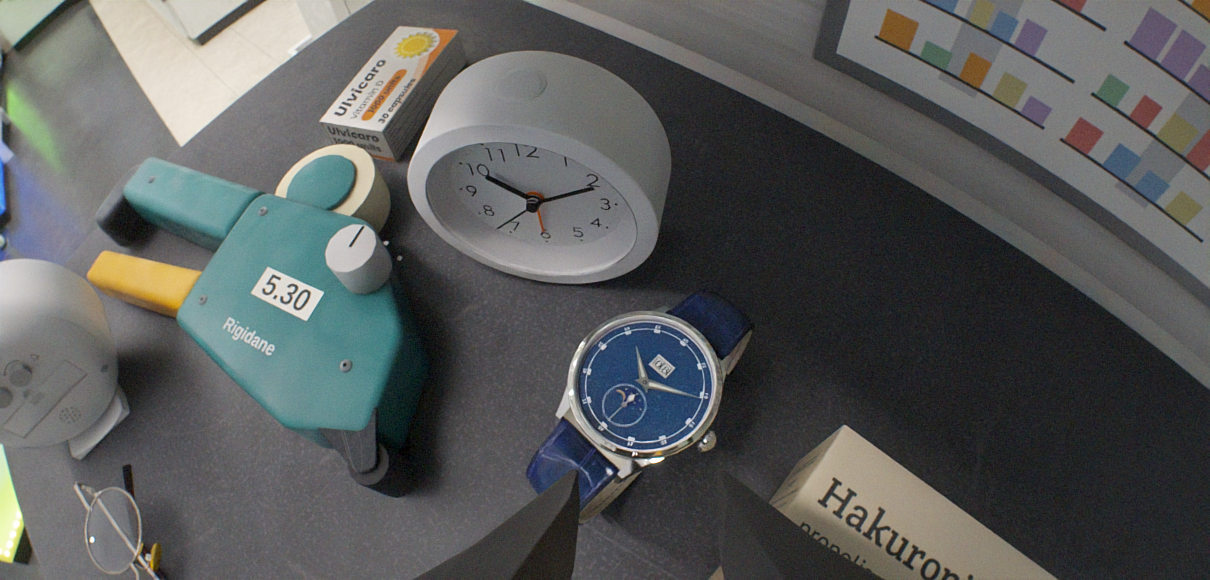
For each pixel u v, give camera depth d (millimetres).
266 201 221
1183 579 134
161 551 168
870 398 198
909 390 198
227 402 206
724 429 196
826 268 230
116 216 235
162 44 2094
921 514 128
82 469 184
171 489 183
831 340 212
